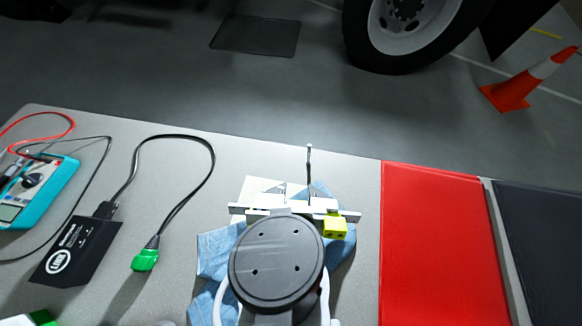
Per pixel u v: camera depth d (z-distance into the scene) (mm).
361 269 391
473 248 402
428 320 346
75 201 438
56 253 352
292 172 481
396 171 476
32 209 403
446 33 1302
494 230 430
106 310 353
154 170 475
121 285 370
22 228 395
